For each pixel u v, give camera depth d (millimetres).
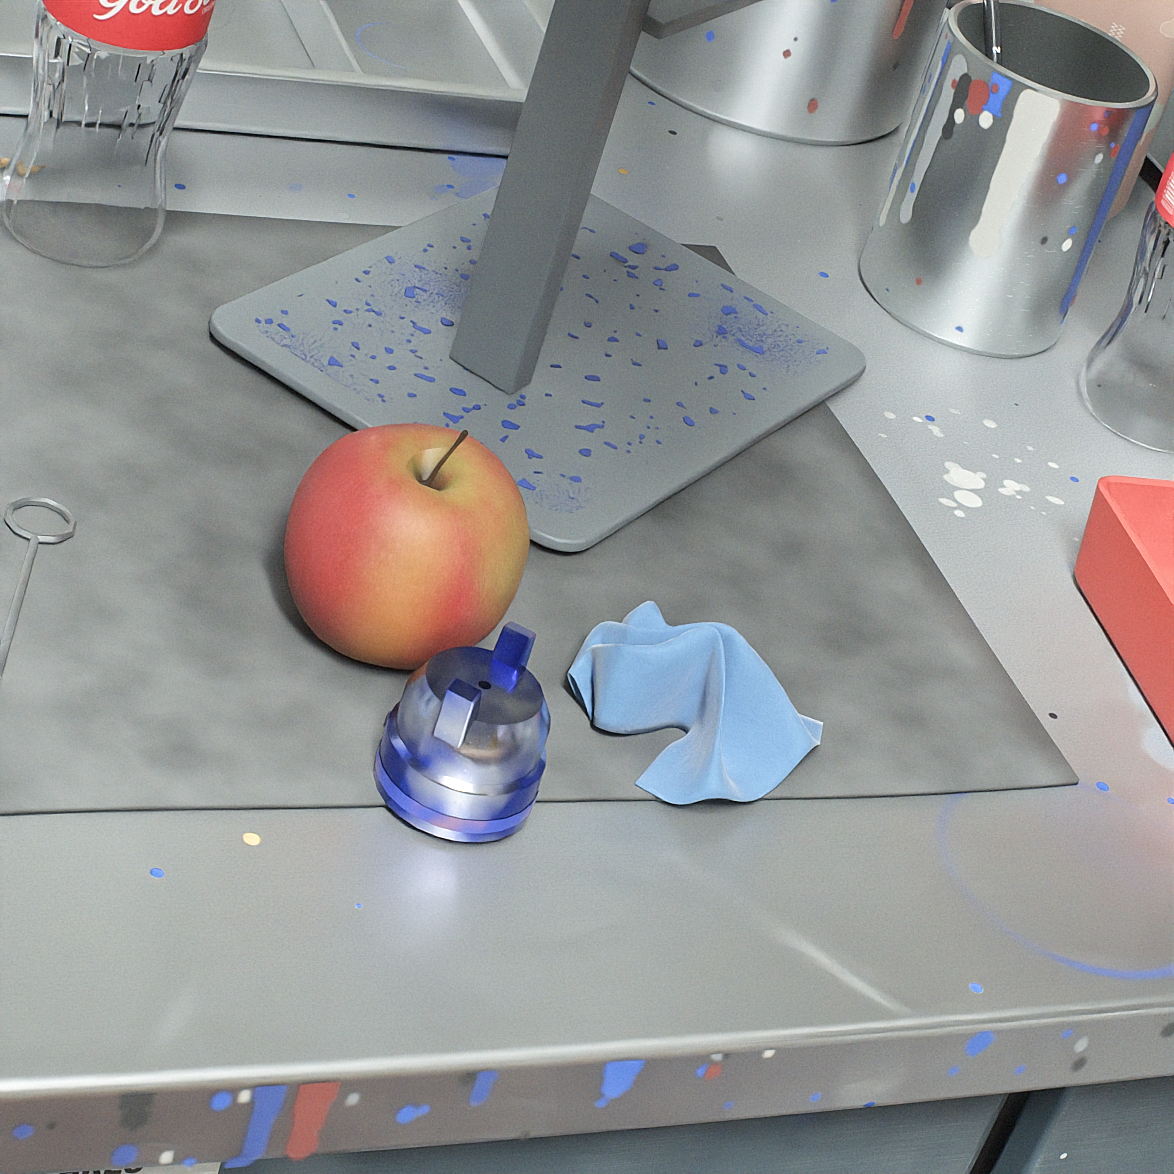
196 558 791
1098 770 836
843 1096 728
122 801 702
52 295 878
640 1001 701
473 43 1107
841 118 1121
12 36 1006
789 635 843
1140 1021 757
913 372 999
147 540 791
